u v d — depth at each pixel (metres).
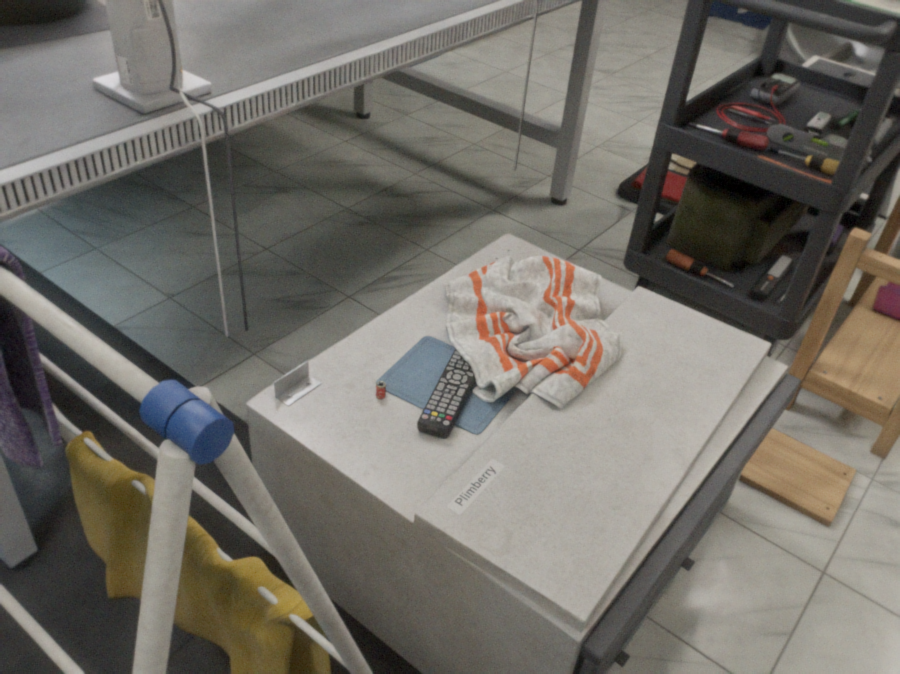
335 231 2.313
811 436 1.824
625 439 1.226
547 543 1.068
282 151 2.654
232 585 0.819
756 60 2.190
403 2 1.702
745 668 1.376
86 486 0.931
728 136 1.870
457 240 2.328
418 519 1.090
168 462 0.358
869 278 2.164
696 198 2.026
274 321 1.983
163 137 1.206
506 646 1.103
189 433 0.358
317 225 2.329
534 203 2.526
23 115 1.177
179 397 0.370
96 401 0.636
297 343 1.927
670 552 1.117
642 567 1.094
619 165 2.771
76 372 1.793
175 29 1.218
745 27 4.029
